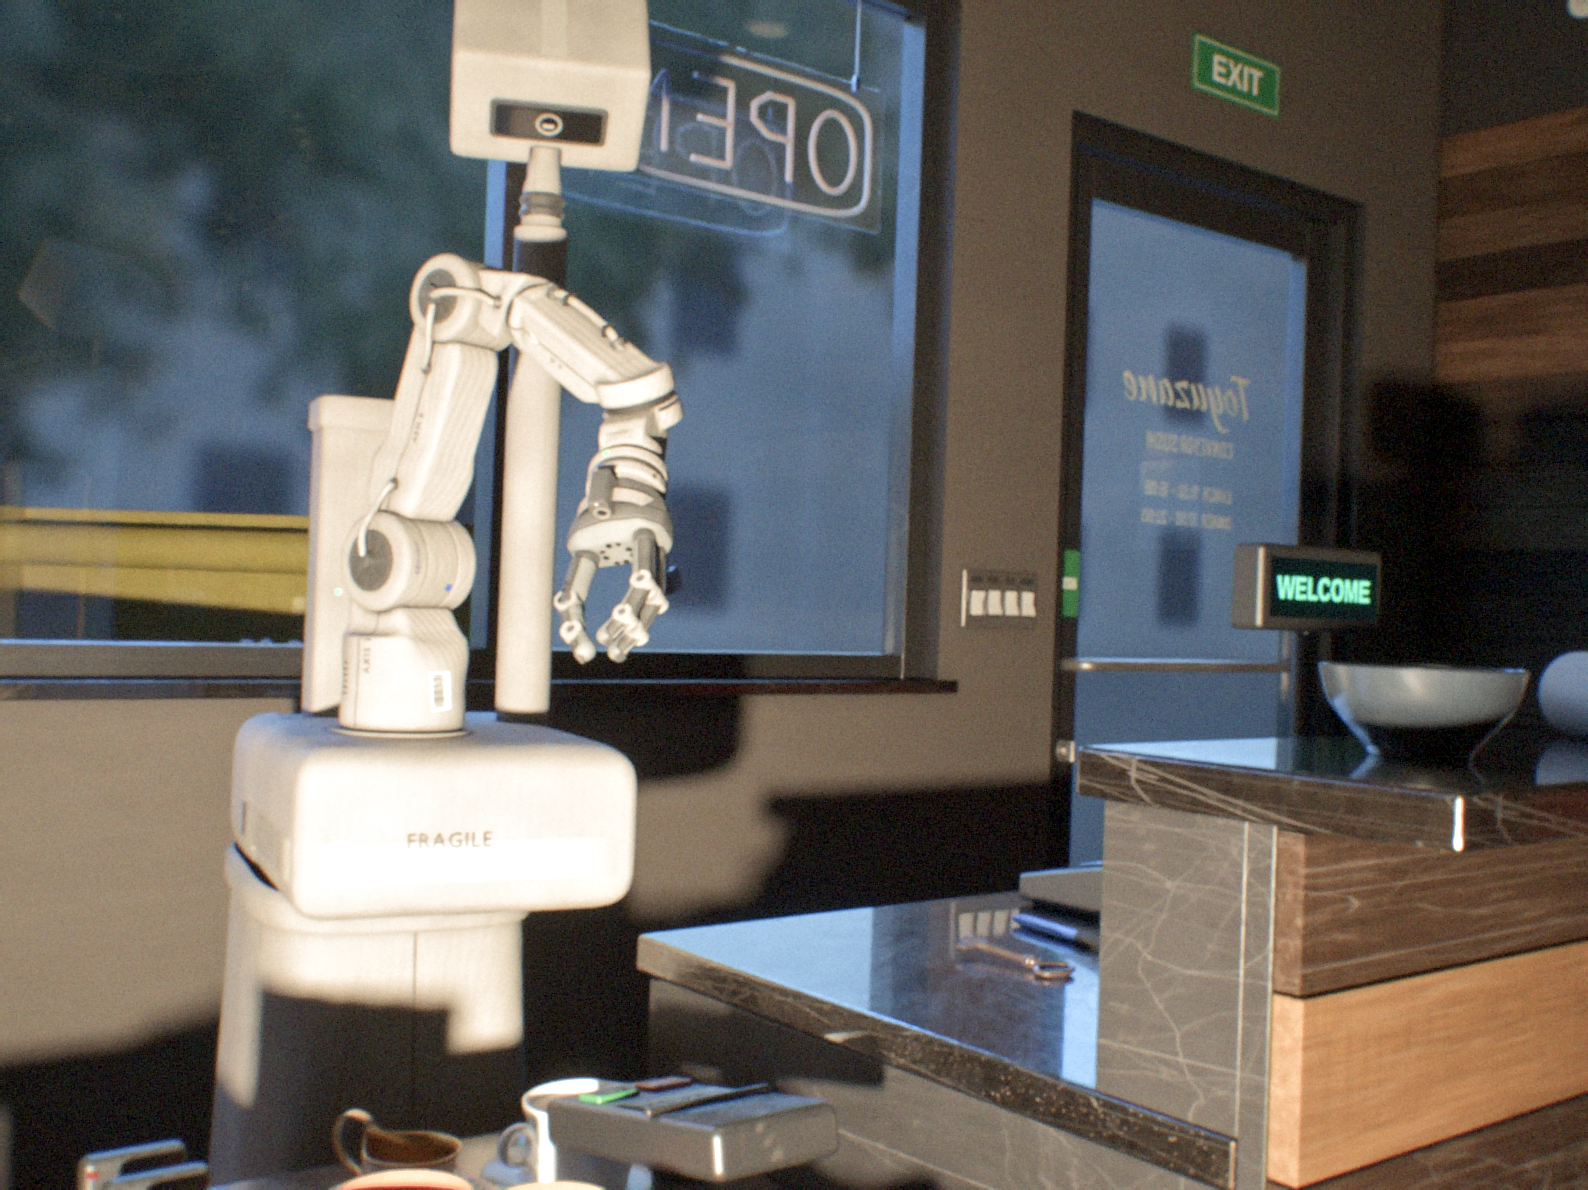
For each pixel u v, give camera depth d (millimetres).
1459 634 3796
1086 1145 932
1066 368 3105
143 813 2019
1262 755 907
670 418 1244
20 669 1969
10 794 1923
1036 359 3017
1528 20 3717
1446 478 3835
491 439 2376
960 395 2895
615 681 2425
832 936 1336
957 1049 1018
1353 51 3653
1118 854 921
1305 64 3538
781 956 1253
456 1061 1321
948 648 2883
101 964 1989
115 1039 2001
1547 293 3661
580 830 1338
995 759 2961
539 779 1323
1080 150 3183
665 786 2508
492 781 1306
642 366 1249
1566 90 3640
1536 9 3703
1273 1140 834
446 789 1289
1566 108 3638
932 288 2910
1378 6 3713
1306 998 830
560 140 1523
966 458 2906
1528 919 972
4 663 1958
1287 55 3497
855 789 2751
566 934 2400
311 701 1538
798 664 2727
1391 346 3763
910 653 2887
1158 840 899
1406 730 905
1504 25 3762
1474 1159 930
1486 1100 940
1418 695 890
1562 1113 995
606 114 1503
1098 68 3116
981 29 2918
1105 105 3130
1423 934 899
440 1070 1315
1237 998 854
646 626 1127
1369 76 3694
